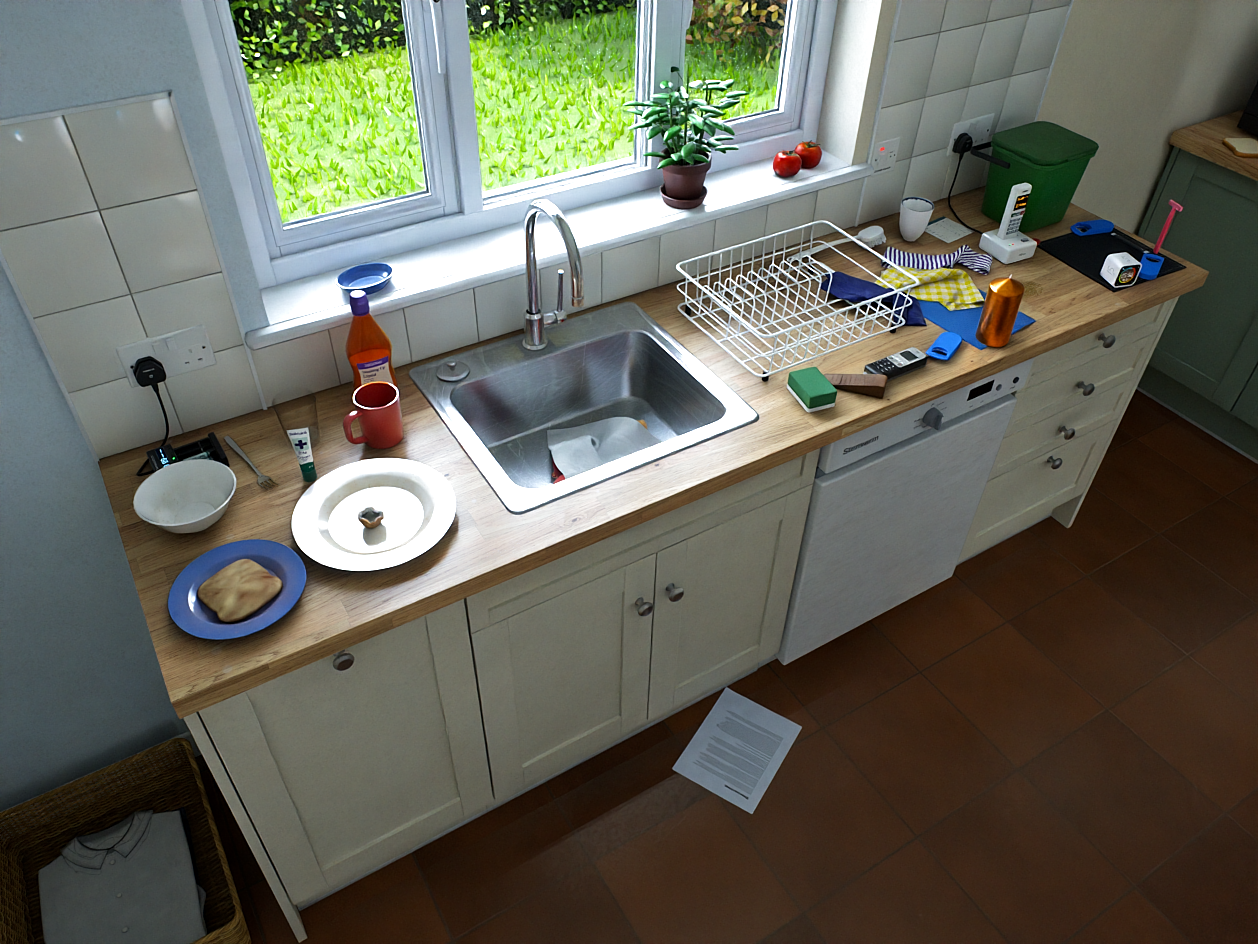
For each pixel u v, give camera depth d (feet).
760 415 6.104
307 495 5.360
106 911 6.478
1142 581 9.130
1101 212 9.976
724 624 7.099
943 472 7.351
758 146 7.522
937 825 7.244
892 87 7.292
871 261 7.585
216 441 5.679
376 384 5.748
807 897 6.816
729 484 5.782
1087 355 7.607
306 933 6.554
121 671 6.687
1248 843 7.192
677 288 6.762
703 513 6.098
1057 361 7.450
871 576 7.757
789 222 7.562
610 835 7.126
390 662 5.328
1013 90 8.059
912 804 7.366
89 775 6.826
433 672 5.586
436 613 5.249
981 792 7.456
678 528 6.018
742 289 6.627
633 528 5.795
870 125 7.434
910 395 6.296
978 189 8.581
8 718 6.414
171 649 4.651
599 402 7.011
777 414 6.116
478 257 6.386
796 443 5.909
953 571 8.596
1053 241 7.877
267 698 4.974
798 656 7.916
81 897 6.533
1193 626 8.735
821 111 7.664
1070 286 7.370
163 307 5.316
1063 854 7.095
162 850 6.785
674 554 6.150
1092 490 10.069
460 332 6.494
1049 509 9.092
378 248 6.298
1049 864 7.036
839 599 7.694
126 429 5.625
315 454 5.731
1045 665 8.372
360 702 5.394
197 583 4.906
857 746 7.732
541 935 6.580
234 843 7.019
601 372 6.864
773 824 7.219
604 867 6.944
